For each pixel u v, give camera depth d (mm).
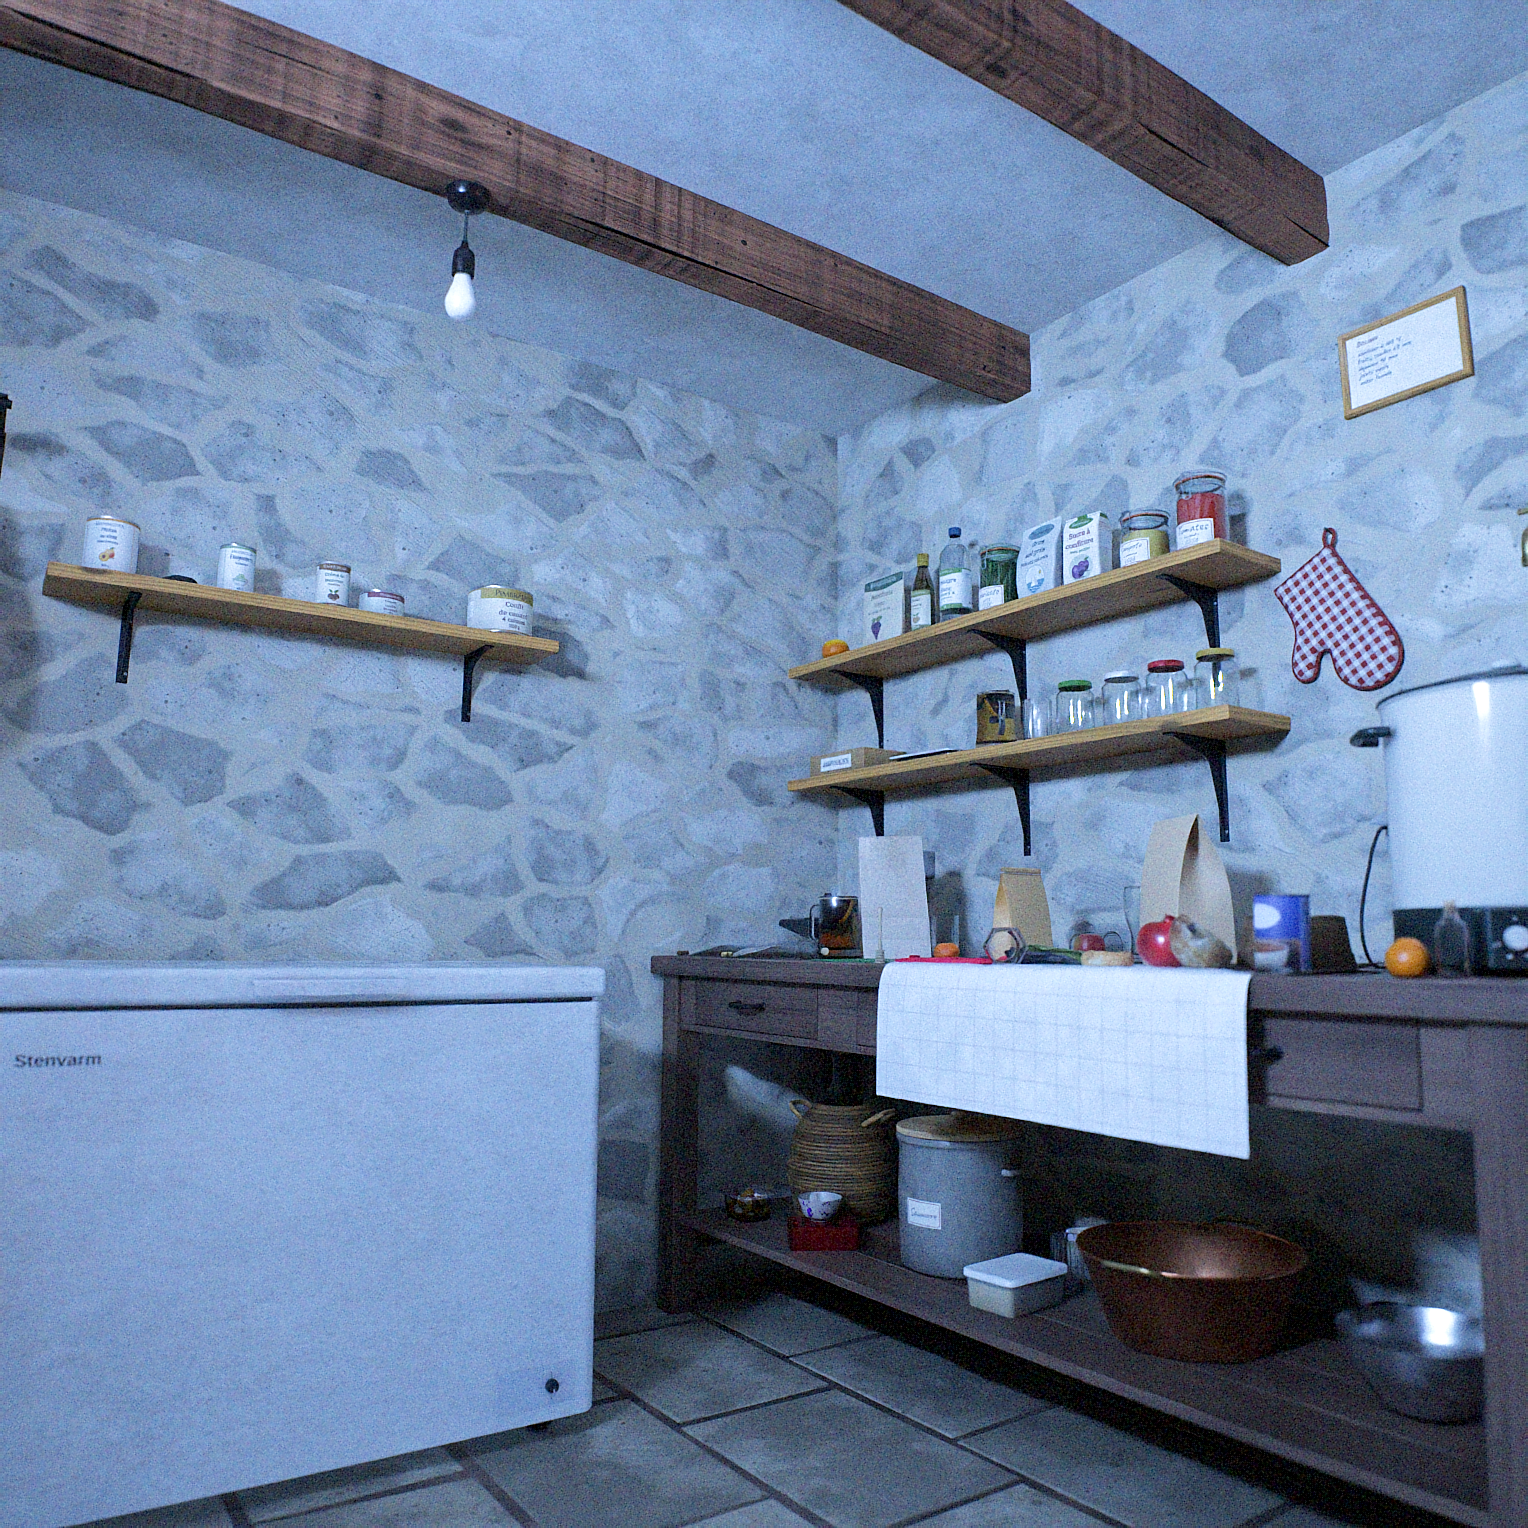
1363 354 2196
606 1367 2458
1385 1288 2012
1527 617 1927
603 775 2999
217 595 2355
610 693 3039
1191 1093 1646
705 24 1936
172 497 2481
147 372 2478
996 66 1818
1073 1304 2137
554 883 2887
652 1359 2510
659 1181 2954
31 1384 1639
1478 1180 1366
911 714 3196
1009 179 2339
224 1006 1871
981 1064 1984
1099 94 1894
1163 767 2506
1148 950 1875
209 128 2184
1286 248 2290
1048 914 2418
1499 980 1422
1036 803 2795
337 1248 1906
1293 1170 2176
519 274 2697
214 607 2407
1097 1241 2098
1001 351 2881
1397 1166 2018
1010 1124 2442
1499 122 2025
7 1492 1604
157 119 2156
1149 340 2638
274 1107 1877
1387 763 1749
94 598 2342
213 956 2424
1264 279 2402
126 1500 1687
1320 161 2259
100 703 2357
